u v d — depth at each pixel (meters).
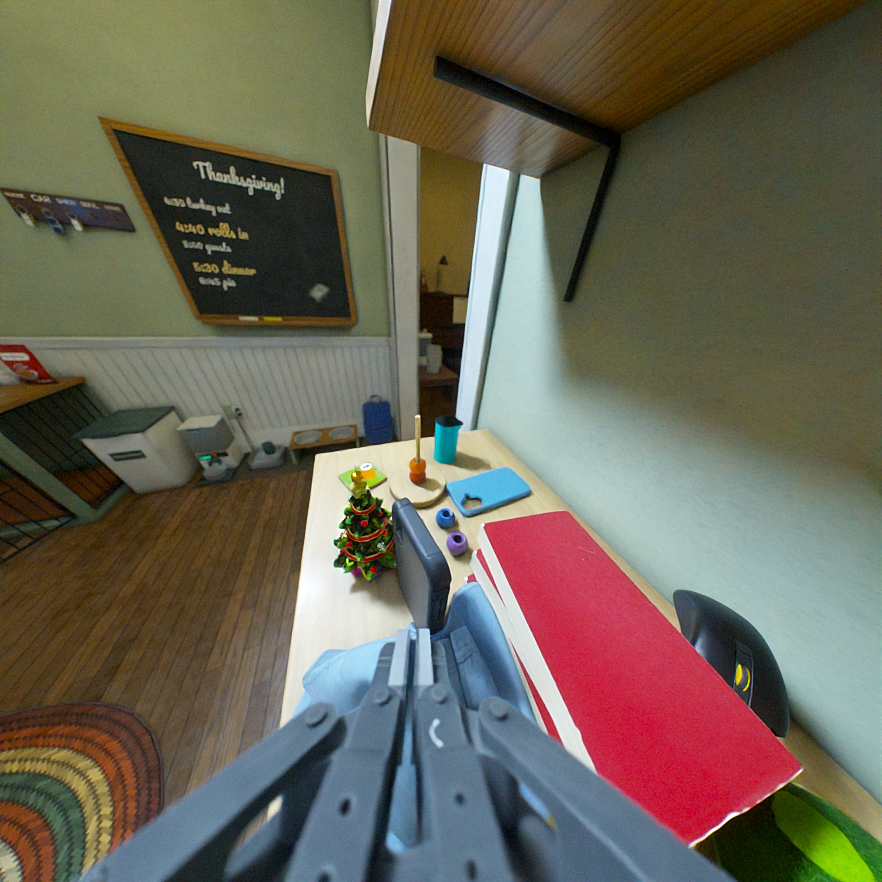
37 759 0.647
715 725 0.126
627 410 0.295
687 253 0.224
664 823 0.100
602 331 0.309
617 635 0.160
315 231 1.327
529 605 0.173
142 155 1.012
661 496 0.274
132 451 1.310
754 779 0.112
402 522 0.177
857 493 0.163
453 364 2.707
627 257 0.270
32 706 0.727
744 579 0.221
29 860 0.537
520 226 0.413
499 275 0.478
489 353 0.565
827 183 0.157
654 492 0.280
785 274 0.177
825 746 0.192
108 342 1.281
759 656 0.157
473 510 0.368
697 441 0.237
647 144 0.239
